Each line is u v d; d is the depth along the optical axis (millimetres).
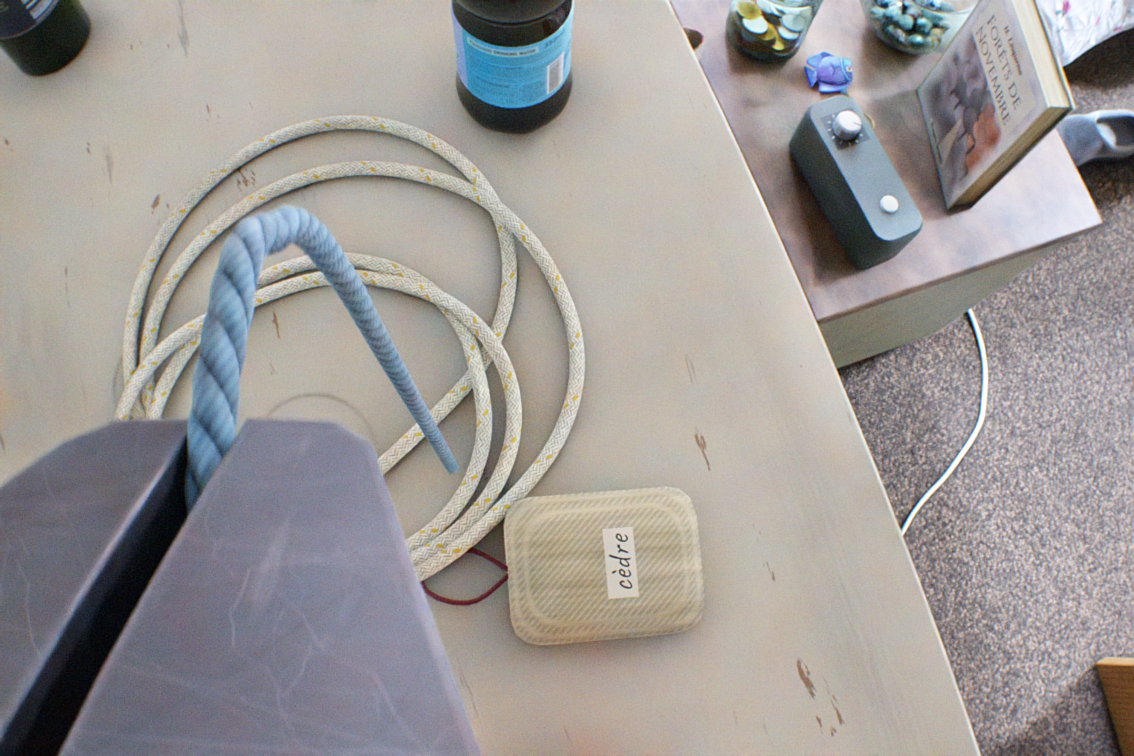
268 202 444
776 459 428
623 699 402
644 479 423
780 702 404
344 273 160
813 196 817
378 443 421
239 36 464
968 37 728
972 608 1212
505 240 437
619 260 445
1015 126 678
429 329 433
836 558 419
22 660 63
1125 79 1417
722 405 432
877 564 419
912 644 412
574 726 398
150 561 84
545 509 399
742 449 428
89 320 427
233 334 97
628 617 389
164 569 74
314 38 465
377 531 80
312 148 451
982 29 702
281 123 453
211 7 467
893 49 857
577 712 400
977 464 1256
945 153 807
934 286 872
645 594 390
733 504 422
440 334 433
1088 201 834
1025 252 823
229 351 96
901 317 983
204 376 94
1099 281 1328
